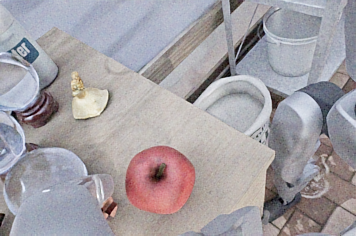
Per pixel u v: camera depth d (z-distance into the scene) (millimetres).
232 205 243
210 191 257
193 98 1323
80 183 162
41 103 367
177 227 245
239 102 1035
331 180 1026
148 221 255
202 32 1066
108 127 344
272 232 973
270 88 1159
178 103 336
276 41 995
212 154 280
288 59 1058
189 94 1294
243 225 128
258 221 148
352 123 359
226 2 958
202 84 1326
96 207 107
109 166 306
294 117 470
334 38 1223
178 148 296
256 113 985
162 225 249
